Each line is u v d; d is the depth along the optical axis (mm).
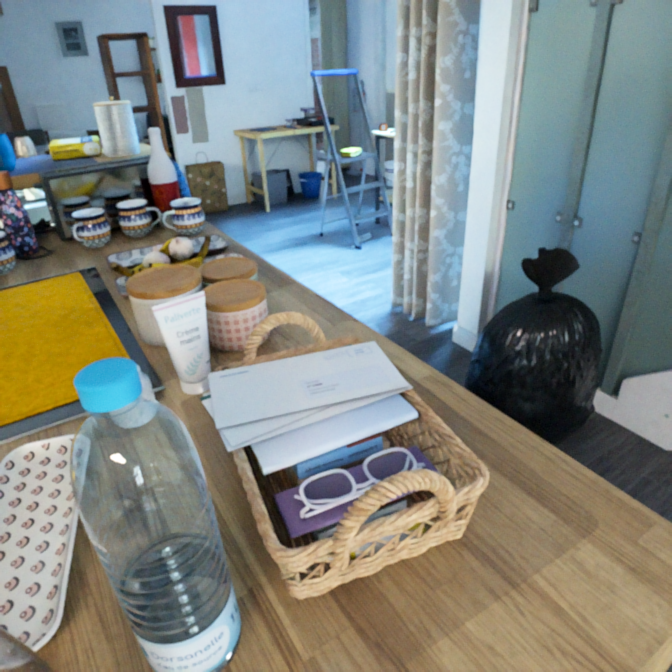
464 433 623
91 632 414
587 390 1763
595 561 455
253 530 505
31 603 431
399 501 493
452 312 2690
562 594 429
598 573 444
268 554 479
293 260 3742
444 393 699
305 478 514
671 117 1478
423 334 2669
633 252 1727
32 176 1426
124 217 1365
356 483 491
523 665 378
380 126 4031
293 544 479
